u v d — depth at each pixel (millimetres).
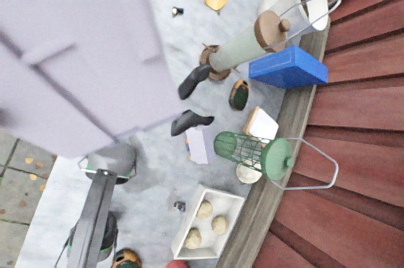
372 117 330
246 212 508
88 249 138
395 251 217
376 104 331
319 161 406
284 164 270
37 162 802
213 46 406
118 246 338
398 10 346
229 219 475
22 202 771
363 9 445
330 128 429
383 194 264
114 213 330
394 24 346
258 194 502
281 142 280
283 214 426
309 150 444
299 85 500
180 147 398
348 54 440
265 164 268
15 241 758
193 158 387
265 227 428
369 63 376
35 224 253
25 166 773
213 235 478
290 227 393
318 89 513
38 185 812
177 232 414
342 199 334
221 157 464
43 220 260
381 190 269
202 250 447
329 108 437
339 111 407
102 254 231
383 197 262
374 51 374
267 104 544
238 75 468
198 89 408
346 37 464
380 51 360
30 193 792
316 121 459
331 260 297
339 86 449
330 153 388
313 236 337
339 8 530
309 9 472
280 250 384
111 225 278
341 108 405
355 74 402
